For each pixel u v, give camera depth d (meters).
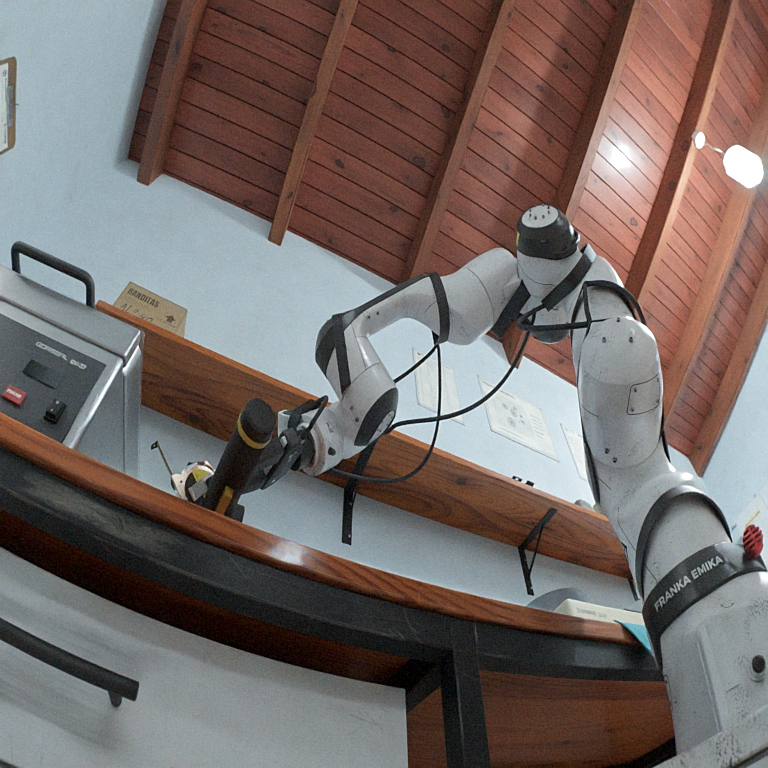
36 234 1.227
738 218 2.298
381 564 1.138
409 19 1.841
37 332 0.431
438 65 1.931
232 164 1.934
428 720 0.571
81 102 1.270
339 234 2.127
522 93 2.025
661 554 0.350
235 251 1.747
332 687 0.352
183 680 0.296
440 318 0.740
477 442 1.710
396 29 1.849
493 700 0.538
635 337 0.418
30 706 0.222
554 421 2.170
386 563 1.148
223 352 1.348
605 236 2.341
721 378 2.857
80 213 1.412
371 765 0.321
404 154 2.050
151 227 1.574
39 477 0.278
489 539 1.392
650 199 2.307
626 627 0.480
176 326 1.036
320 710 0.334
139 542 0.296
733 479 2.665
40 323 0.443
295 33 1.788
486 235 2.244
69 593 0.286
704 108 2.004
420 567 1.191
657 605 0.335
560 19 1.916
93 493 0.298
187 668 0.303
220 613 0.392
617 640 0.465
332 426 0.713
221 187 1.959
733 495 2.633
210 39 1.728
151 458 0.992
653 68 2.050
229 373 1.022
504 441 1.812
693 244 2.450
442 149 2.067
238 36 1.747
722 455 2.809
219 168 1.931
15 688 0.223
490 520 1.340
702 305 2.514
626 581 1.602
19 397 0.369
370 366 0.711
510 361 2.319
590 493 1.898
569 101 2.065
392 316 0.775
